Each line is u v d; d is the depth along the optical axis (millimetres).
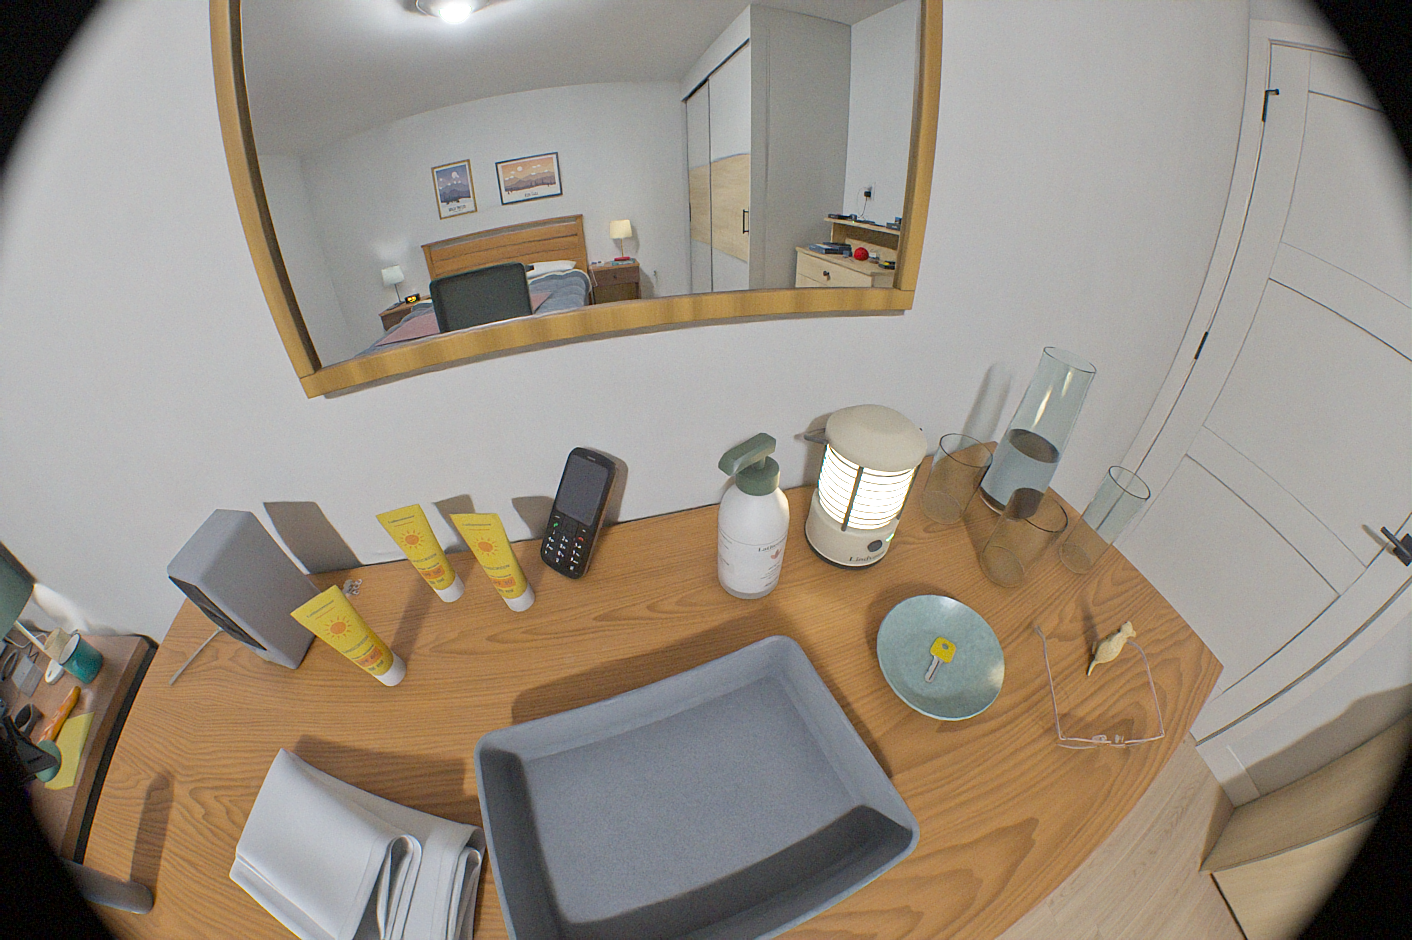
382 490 360
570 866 181
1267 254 361
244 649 264
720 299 330
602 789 230
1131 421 832
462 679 295
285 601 268
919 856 177
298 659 268
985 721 251
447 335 283
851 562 385
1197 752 558
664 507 486
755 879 178
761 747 257
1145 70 229
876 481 326
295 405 275
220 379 225
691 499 491
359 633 246
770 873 181
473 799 213
